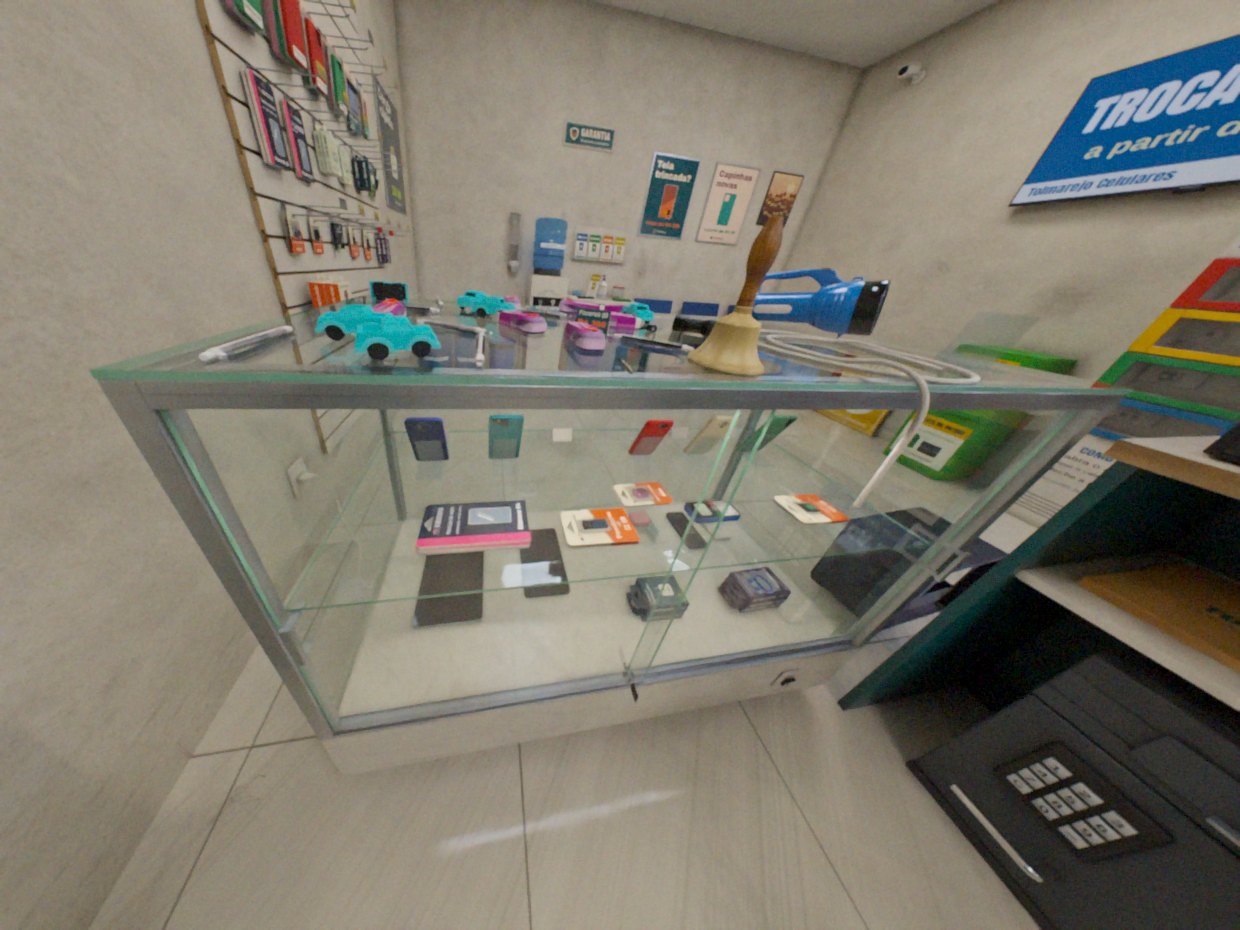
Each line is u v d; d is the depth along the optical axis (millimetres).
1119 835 450
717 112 2344
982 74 1798
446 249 2477
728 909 515
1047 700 517
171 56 567
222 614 691
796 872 553
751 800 627
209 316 653
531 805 598
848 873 557
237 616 732
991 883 558
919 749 718
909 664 677
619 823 587
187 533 608
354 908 489
